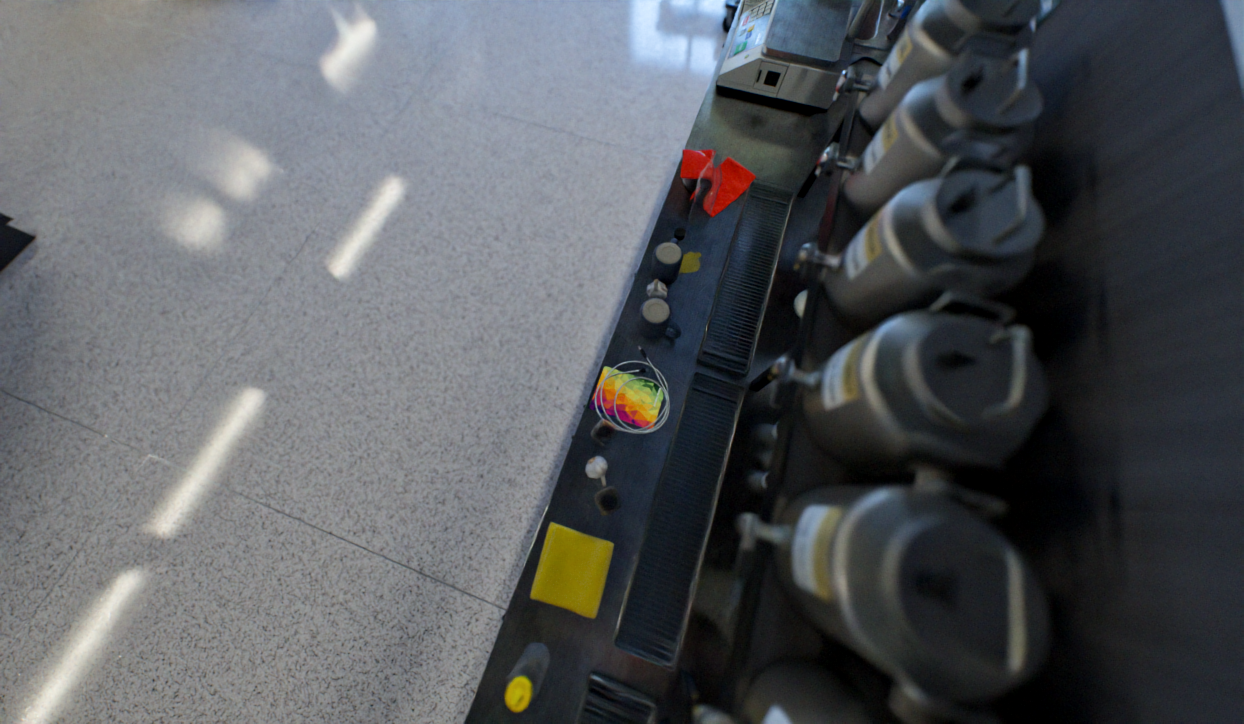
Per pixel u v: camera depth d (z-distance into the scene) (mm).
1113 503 380
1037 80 671
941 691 334
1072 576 394
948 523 348
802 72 1167
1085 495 405
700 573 822
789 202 1117
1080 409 437
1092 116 543
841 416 489
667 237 1108
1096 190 502
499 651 781
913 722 463
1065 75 614
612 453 908
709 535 846
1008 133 520
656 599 803
